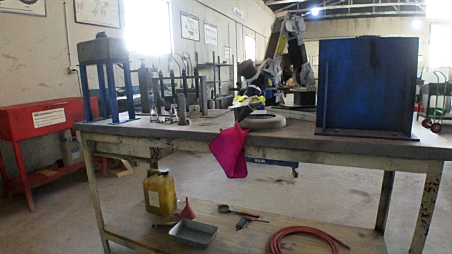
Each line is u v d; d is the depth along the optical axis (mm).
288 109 1106
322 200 2012
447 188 2005
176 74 4793
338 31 13973
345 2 13515
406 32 12477
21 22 2184
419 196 1932
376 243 1160
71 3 2677
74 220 1818
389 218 1676
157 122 1116
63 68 2683
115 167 2924
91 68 3039
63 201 2121
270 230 1340
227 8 6885
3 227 1668
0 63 2049
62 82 2687
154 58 4163
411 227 1540
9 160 2192
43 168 2388
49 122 2029
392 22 12664
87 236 1623
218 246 1228
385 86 761
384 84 761
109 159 3285
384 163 704
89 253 1450
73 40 2764
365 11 13192
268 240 1257
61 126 2139
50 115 2033
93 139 1223
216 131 914
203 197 2154
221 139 891
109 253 1451
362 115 810
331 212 1825
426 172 658
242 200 2076
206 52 5886
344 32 13850
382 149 681
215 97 5435
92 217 1866
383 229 1231
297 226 1340
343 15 12426
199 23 5491
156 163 1822
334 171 2596
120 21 3387
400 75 735
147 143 1074
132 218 1502
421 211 683
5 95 2124
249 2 8661
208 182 2456
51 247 1487
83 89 1200
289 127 924
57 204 2064
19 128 1792
